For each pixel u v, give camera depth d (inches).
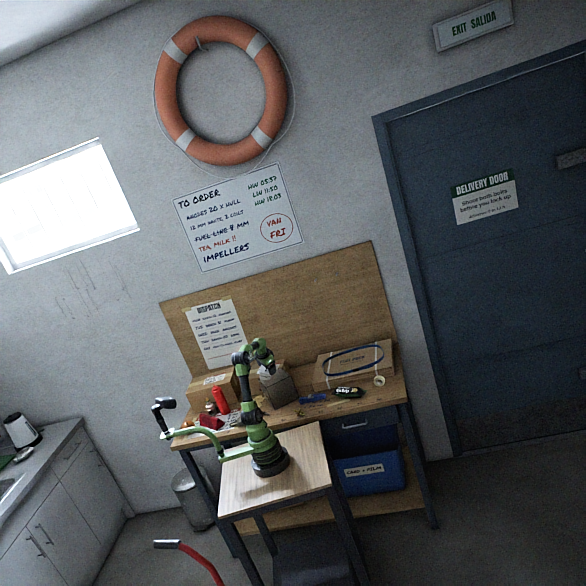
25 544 116.66
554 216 105.47
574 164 99.61
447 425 129.93
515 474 122.18
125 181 112.30
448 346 121.35
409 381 125.79
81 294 126.23
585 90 94.99
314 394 110.08
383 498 119.05
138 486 153.04
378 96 98.81
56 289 126.48
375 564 112.89
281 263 116.28
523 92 96.35
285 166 106.72
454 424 129.73
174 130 102.37
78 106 106.50
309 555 107.84
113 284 123.92
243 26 93.31
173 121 101.77
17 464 130.02
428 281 114.88
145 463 148.57
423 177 105.22
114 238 118.58
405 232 109.58
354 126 101.69
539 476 119.24
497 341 119.27
